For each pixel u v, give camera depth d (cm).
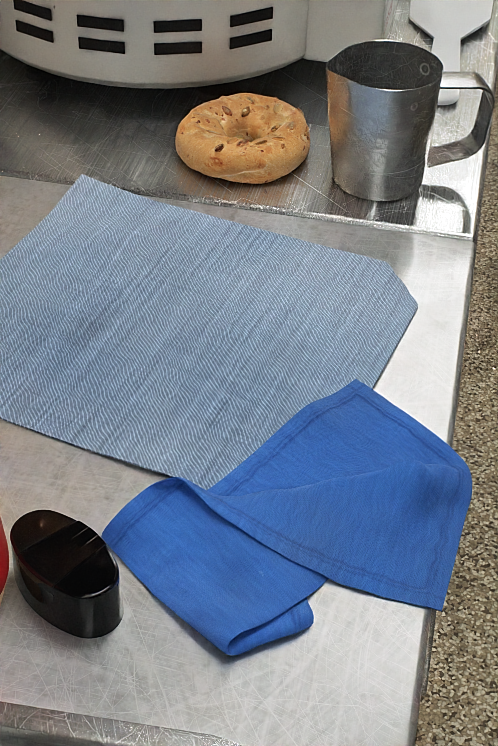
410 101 72.7
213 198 77.6
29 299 69.0
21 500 57.7
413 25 97.2
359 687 50.3
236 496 56.5
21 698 49.5
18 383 63.7
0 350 65.3
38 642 51.6
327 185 79.1
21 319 67.6
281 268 71.9
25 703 49.4
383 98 72.4
